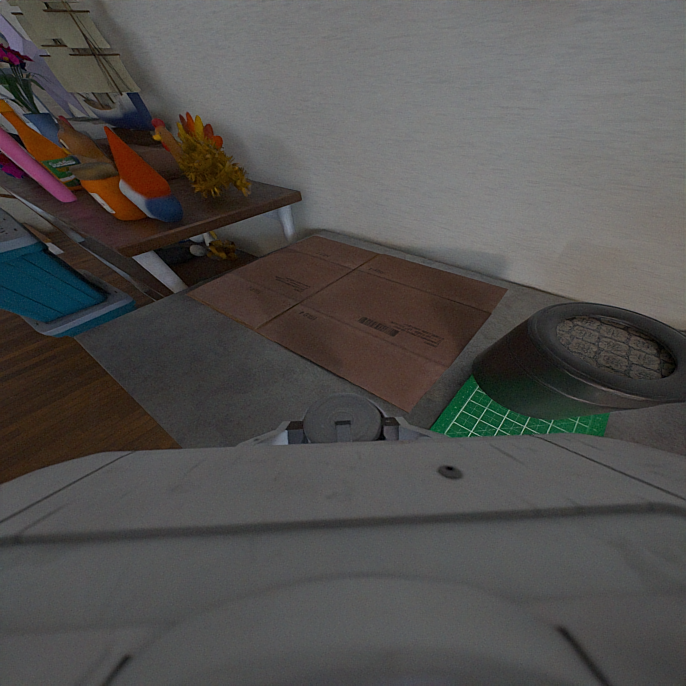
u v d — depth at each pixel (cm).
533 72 27.6
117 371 34.3
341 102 40.9
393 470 6.0
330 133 46.1
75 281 96.6
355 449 7.3
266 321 39.8
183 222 46.6
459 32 28.3
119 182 39.5
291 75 41.8
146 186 39.3
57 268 89.8
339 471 6.1
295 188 62.5
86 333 39.5
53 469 6.6
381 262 51.5
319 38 35.7
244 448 7.7
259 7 36.7
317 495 5.1
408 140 39.9
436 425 28.0
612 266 38.2
